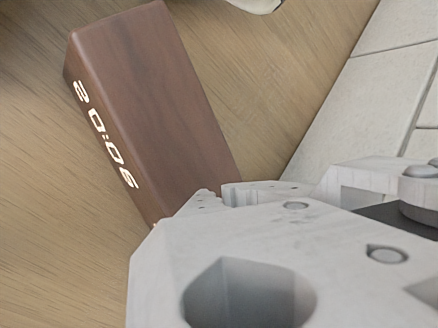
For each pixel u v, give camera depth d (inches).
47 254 6.63
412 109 7.81
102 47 3.96
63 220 6.77
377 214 1.98
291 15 9.94
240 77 9.06
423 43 9.03
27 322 6.49
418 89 8.05
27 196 6.29
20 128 6.07
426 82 8.06
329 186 2.49
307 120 10.85
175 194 4.82
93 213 7.15
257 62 9.35
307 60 10.56
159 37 4.38
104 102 4.12
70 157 6.73
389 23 11.07
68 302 6.98
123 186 7.50
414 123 7.68
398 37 10.14
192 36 8.06
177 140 4.74
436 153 6.53
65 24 6.31
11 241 6.18
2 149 5.92
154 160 4.57
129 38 4.14
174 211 4.85
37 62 6.10
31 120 6.18
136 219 7.78
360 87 10.02
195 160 4.95
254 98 9.43
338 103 10.37
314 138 10.16
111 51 4.03
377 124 8.44
